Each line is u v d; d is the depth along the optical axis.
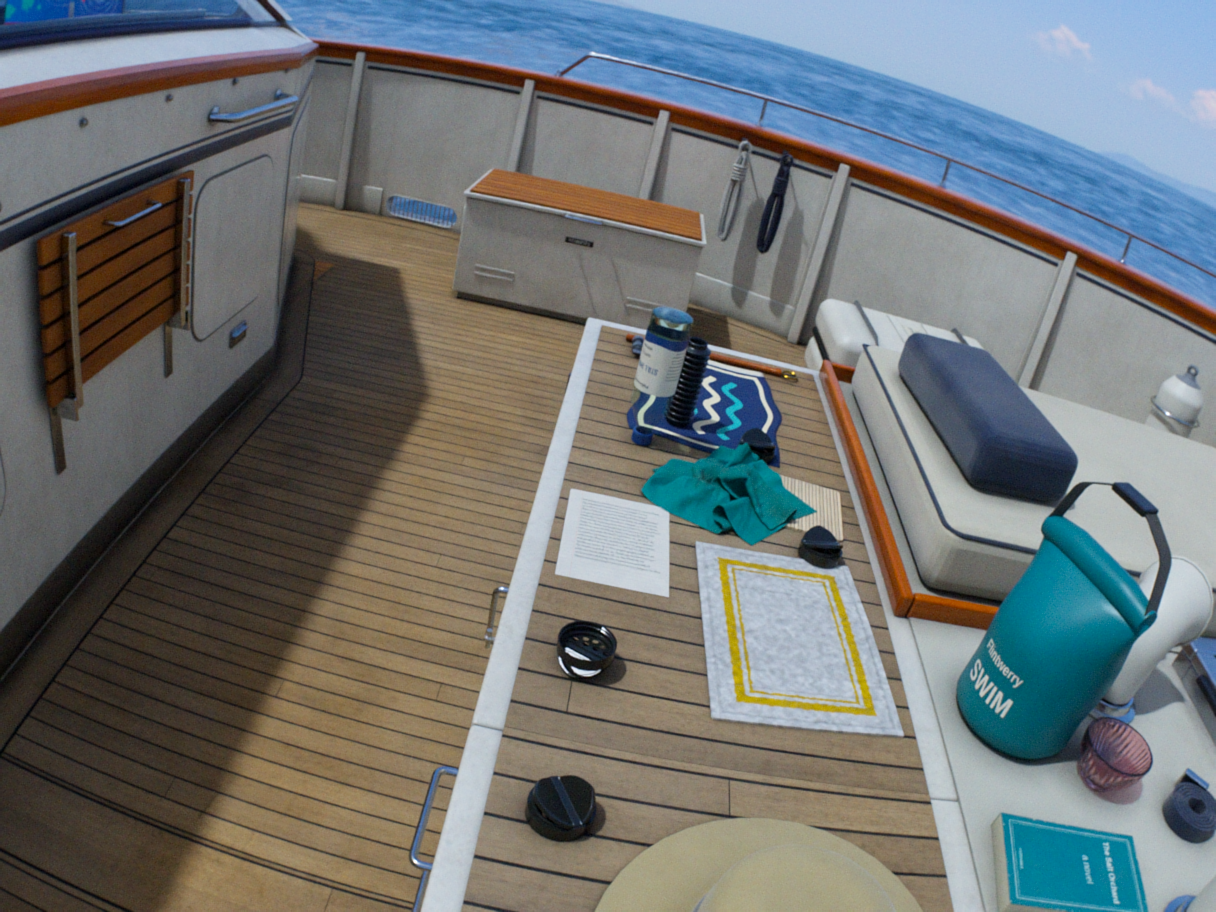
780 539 1.283
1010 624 0.926
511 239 3.371
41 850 1.079
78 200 1.350
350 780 1.420
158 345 1.829
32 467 1.388
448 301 3.463
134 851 1.150
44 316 1.290
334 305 3.211
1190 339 2.945
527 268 3.422
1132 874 0.749
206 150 1.809
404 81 3.999
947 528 1.191
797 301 3.839
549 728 0.872
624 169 3.923
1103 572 0.865
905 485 1.384
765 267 3.850
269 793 1.345
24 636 1.417
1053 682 0.875
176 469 2.060
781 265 3.815
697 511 1.299
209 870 1.170
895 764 0.908
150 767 1.310
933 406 1.459
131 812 1.215
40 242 1.225
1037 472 1.263
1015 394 1.435
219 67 1.727
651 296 3.435
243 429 2.329
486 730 0.857
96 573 1.684
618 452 1.414
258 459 2.222
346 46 3.918
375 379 2.756
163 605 1.667
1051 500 1.296
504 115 3.977
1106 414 1.799
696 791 0.832
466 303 3.482
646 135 3.824
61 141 1.240
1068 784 0.906
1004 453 1.249
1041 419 1.356
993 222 3.293
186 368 2.008
